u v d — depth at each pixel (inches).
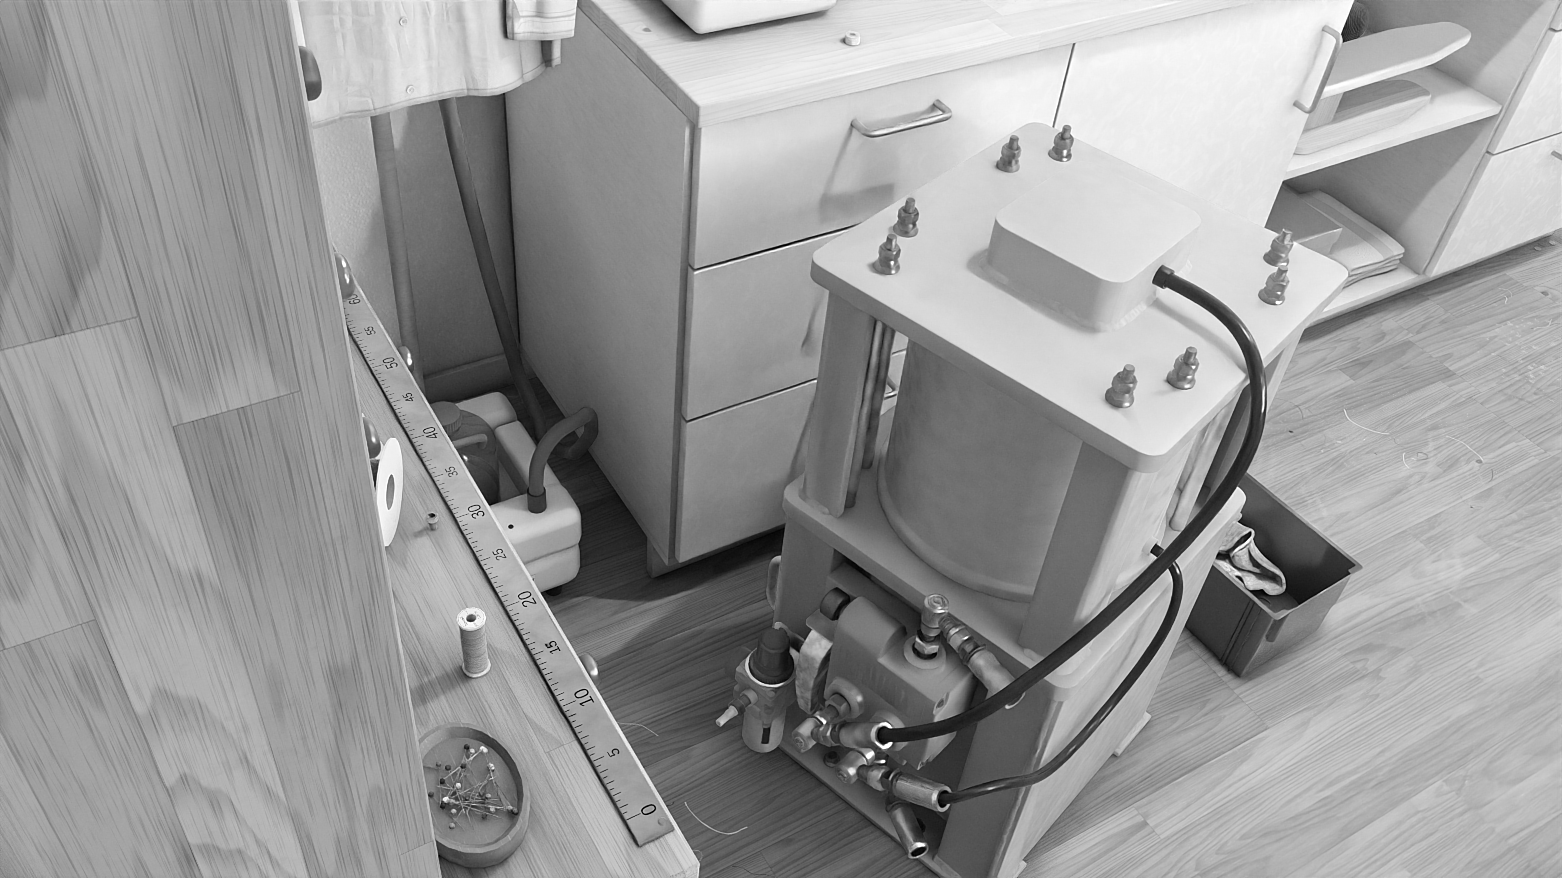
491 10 61.60
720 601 85.06
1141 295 54.71
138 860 22.41
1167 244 54.64
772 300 71.27
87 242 15.25
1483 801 79.00
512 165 85.10
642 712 78.45
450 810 33.53
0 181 14.32
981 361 51.87
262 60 14.98
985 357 51.97
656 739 77.19
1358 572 91.78
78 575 18.10
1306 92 85.15
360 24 58.62
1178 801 77.18
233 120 15.24
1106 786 77.50
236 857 23.73
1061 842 74.58
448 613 38.80
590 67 69.36
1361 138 95.88
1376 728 82.22
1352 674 85.17
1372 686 84.60
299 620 20.83
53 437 16.59
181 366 16.90
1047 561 55.82
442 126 82.35
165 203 15.44
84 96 14.22
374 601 21.44
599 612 83.57
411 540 40.69
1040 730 61.15
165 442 17.49
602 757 35.62
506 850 32.87
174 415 17.30
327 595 20.81
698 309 68.76
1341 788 78.80
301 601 20.59
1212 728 81.15
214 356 17.06
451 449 43.53
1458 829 77.44
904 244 57.12
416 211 85.22
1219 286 56.83
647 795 34.90
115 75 14.25
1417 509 96.90
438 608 38.90
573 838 33.95
